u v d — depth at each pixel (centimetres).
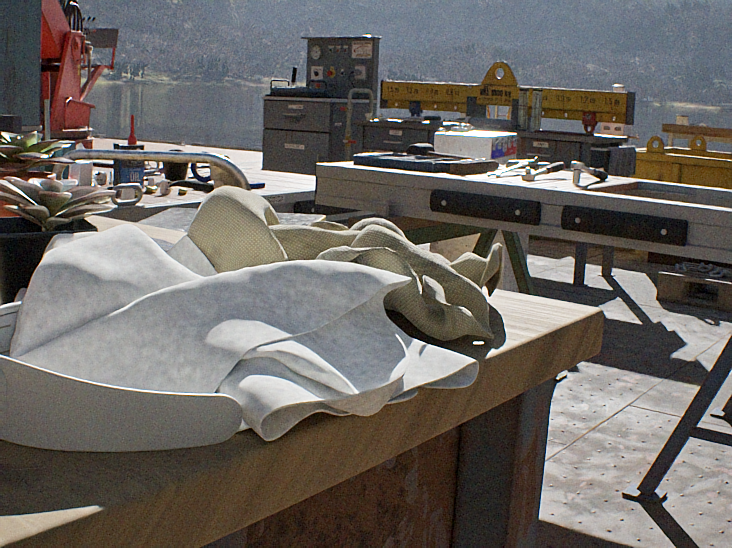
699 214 222.4
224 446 35.2
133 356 39.6
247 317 41.0
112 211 278.8
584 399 306.6
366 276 45.2
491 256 56.6
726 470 245.9
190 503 32.4
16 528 27.4
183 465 33.2
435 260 52.7
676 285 456.4
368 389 40.0
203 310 41.0
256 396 35.7
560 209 247.2
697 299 457.6
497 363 49.4
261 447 35.5
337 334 43.4
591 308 60.6
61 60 902.8
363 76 615.2
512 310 59.3
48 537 27.6
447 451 59.7
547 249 605.9
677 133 705.1
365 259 50.3
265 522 46.1
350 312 44.5
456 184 266.0
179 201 305.7
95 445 33.7
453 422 46.5
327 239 55.8
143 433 34.0
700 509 221.3
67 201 51.7
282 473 36.3
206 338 39.4
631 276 525.0
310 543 49.3
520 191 253.4
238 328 40.1
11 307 42.0
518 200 252.0
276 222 58.6
